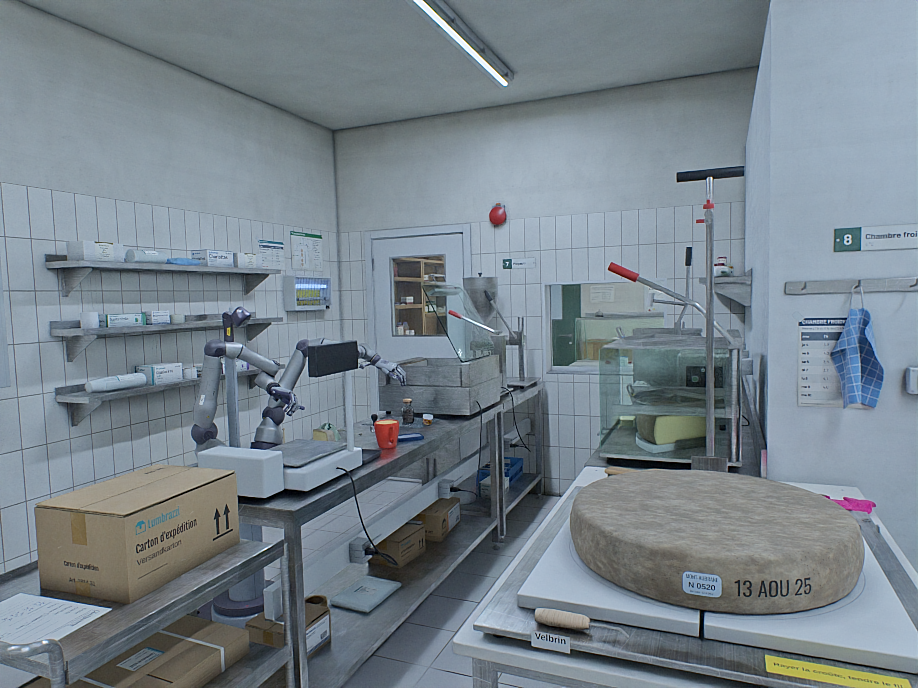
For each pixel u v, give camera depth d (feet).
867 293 6.673
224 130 13.809
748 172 12.361
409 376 11.547
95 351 10.974
